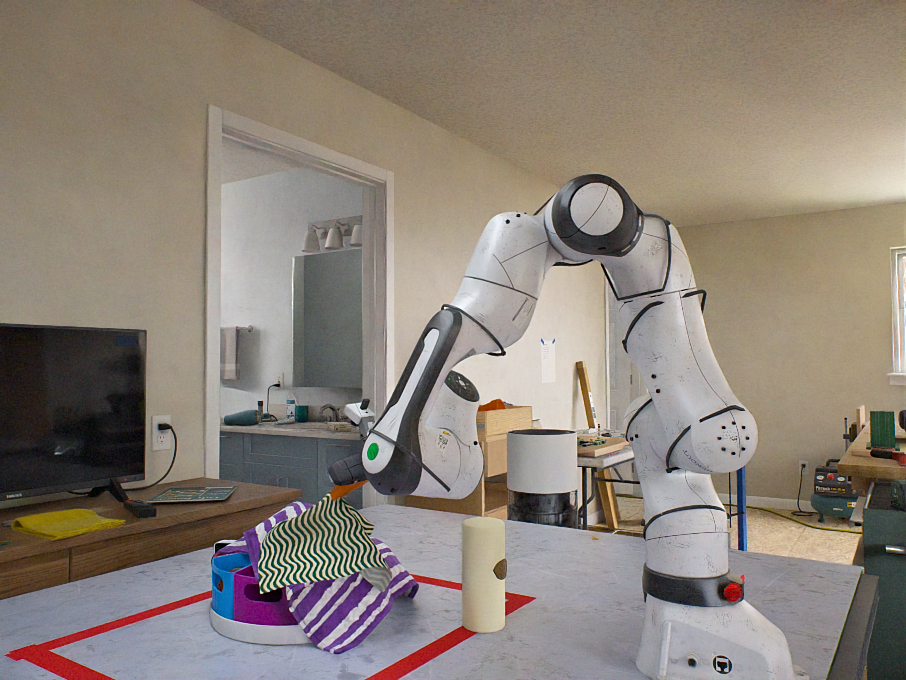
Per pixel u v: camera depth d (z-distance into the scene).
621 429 6.536
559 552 1.629
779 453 5.928
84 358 1.929
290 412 4.307
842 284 5.714
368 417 1.139
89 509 1.855
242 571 1.135
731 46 2.801
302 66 2.879
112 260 2.168
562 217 0.921
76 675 0.983
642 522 5.337
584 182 0.915
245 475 3.895
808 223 5.862
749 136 3.903
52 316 2.011
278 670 0.999
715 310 6.241
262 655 1.052
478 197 4.040
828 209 5.738
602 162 4.390
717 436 0.887
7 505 1.898
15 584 1.473
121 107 2.206
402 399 0.940
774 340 5.975
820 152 4.200
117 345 2.009
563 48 2.813
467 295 0.974
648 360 0.974
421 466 0.921
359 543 1.137
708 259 6.286
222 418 4.625
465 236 3.910
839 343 5.713
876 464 2.331
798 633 1.126
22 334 1.795
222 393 4.796
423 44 2.773
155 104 2.307
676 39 2.739
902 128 3.778
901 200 5.433
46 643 1.099
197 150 2.440
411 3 2.459
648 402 1.022
